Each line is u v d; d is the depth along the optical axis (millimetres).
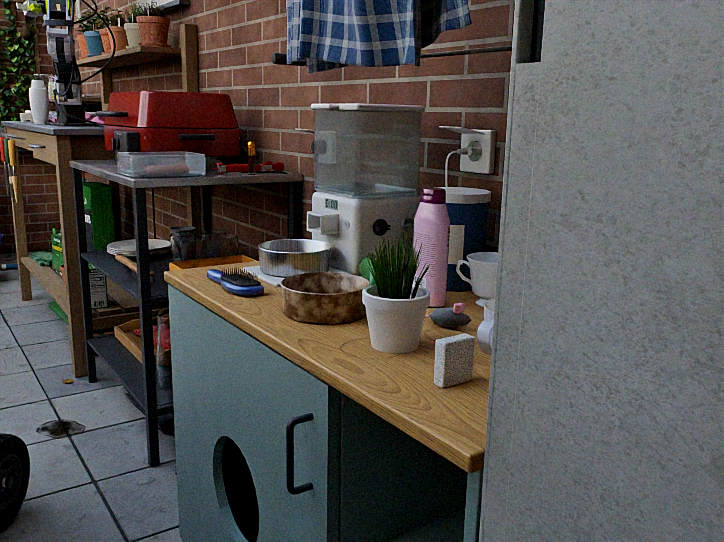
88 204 3126
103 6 3301
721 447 329
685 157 328
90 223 3144
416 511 961
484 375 811
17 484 1558
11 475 1551
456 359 770
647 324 355
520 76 407
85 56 3120
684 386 341
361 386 770
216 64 2266
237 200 2249
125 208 3379
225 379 1109
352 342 918
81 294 2266
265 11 1941
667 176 336
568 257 392
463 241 1177
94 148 2264
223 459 1432
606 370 379
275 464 983
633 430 369
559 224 395
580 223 383
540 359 419
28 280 3283
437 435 657
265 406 990
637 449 368
